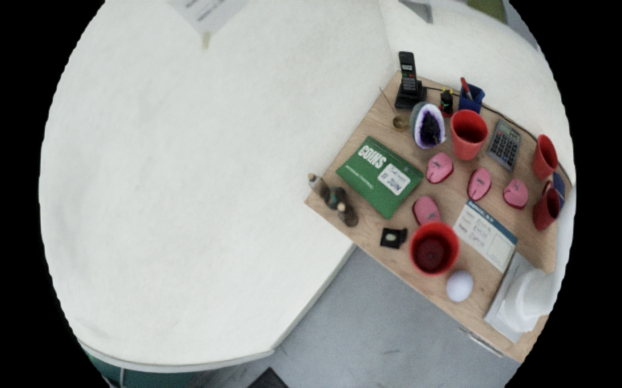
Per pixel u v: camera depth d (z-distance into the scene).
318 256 0.950
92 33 0.102
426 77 0.638
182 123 0.327
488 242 0.380
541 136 0.290
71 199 0.193
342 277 1.215
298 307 1.089
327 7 0.403
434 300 0.397
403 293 1.029
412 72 0.523
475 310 0.336
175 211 0.386
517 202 0.348
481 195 0.415
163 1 0.187
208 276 0.527
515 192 0.338
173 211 0.383
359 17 0.481
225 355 0.795
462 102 0.465
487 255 0.371
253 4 0.299
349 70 0.559
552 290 0.096
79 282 0.222
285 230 0.684
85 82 0.150
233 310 0.679
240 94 0.382
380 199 0.529
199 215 0.434
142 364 0.418
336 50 0.491
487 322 0.300
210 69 0.316
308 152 0.597
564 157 0.230
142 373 0.656
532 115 0.335
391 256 0.486
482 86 0.464
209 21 0.266
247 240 0.579
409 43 0.564
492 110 0.476
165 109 0.292
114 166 0.257
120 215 0.294
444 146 0.525
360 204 0.574
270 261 0.703
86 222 0.232
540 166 0.301
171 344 0.514
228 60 0.331
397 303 1.021
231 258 0.563
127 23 0.161
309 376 1.021
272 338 1.067
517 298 0.230
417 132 0.516
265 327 0.929
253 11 0.307
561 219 0.115
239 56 0.341
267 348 1.101
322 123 0.584
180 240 0.421
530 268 0.273
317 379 0.995
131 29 0.175
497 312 0.287
